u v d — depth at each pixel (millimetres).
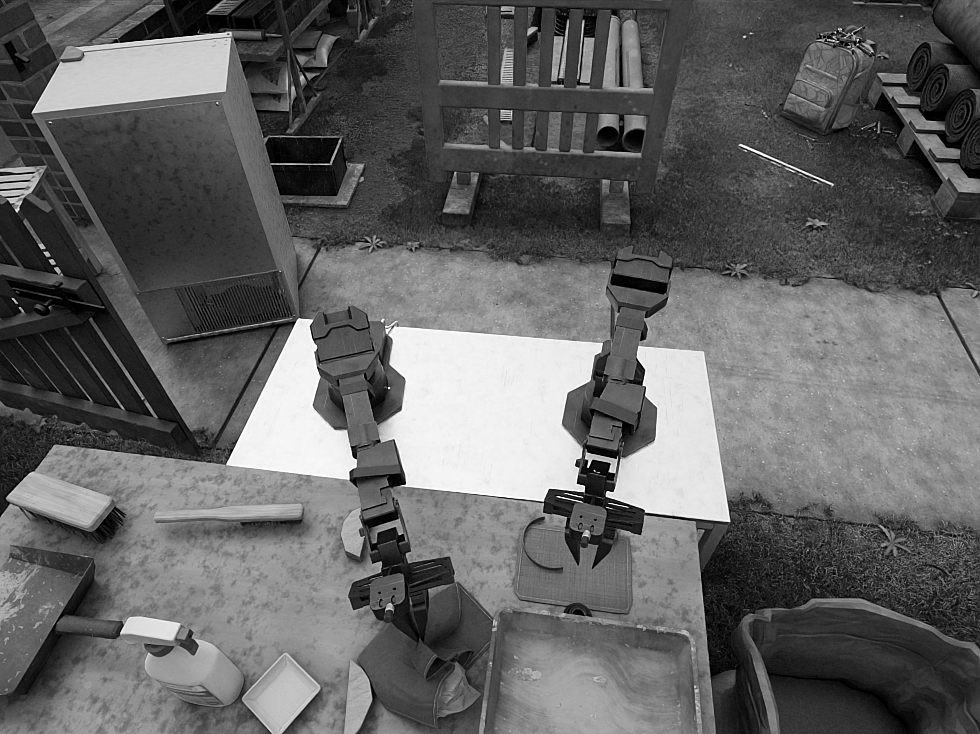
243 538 1124
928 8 4396
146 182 1758
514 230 2648
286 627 1015
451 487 1259
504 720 914
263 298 2141
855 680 1238
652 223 2654
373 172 2989
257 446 1336
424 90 2470
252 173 1817
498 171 2694
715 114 3332
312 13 3482
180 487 1199
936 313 2256
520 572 1070
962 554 1628
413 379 1461
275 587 1061
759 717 1013
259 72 3401
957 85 2837
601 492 890
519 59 2343
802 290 2354
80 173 1697
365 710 910
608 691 939
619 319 989
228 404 2008
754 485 1777
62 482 1128
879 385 2026
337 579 1069
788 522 1698
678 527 1127
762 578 1581
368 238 2590
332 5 4415
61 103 1599
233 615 1029
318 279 2437
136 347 1471
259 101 3445
